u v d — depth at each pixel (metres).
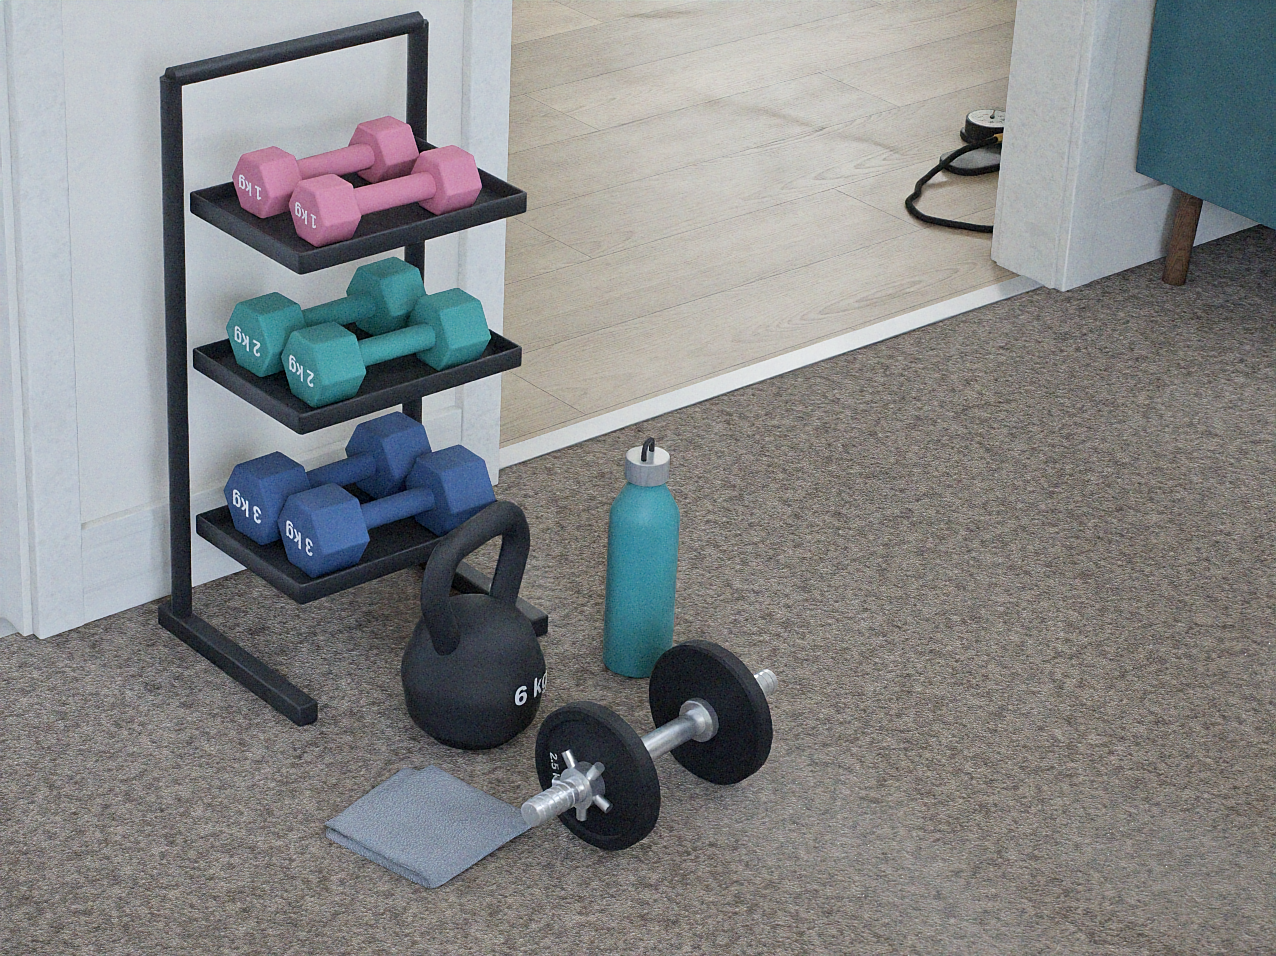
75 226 3.256
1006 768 3.271
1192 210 4.332
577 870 3.075
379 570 3.308
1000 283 4.348
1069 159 4.263
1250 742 3.336
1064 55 4.212
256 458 3.357
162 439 3.435
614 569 3.348
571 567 3.601
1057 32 4.211
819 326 4.205
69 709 3.288
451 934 2.973
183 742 3.243
